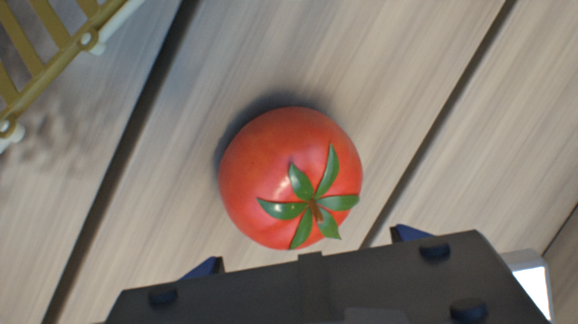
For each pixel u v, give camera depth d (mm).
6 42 323
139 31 345
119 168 383
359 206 454
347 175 378
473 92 442
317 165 367
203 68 367
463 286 170
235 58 371
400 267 187
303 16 373
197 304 186
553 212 529
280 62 382
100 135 364
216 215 416
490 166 480
